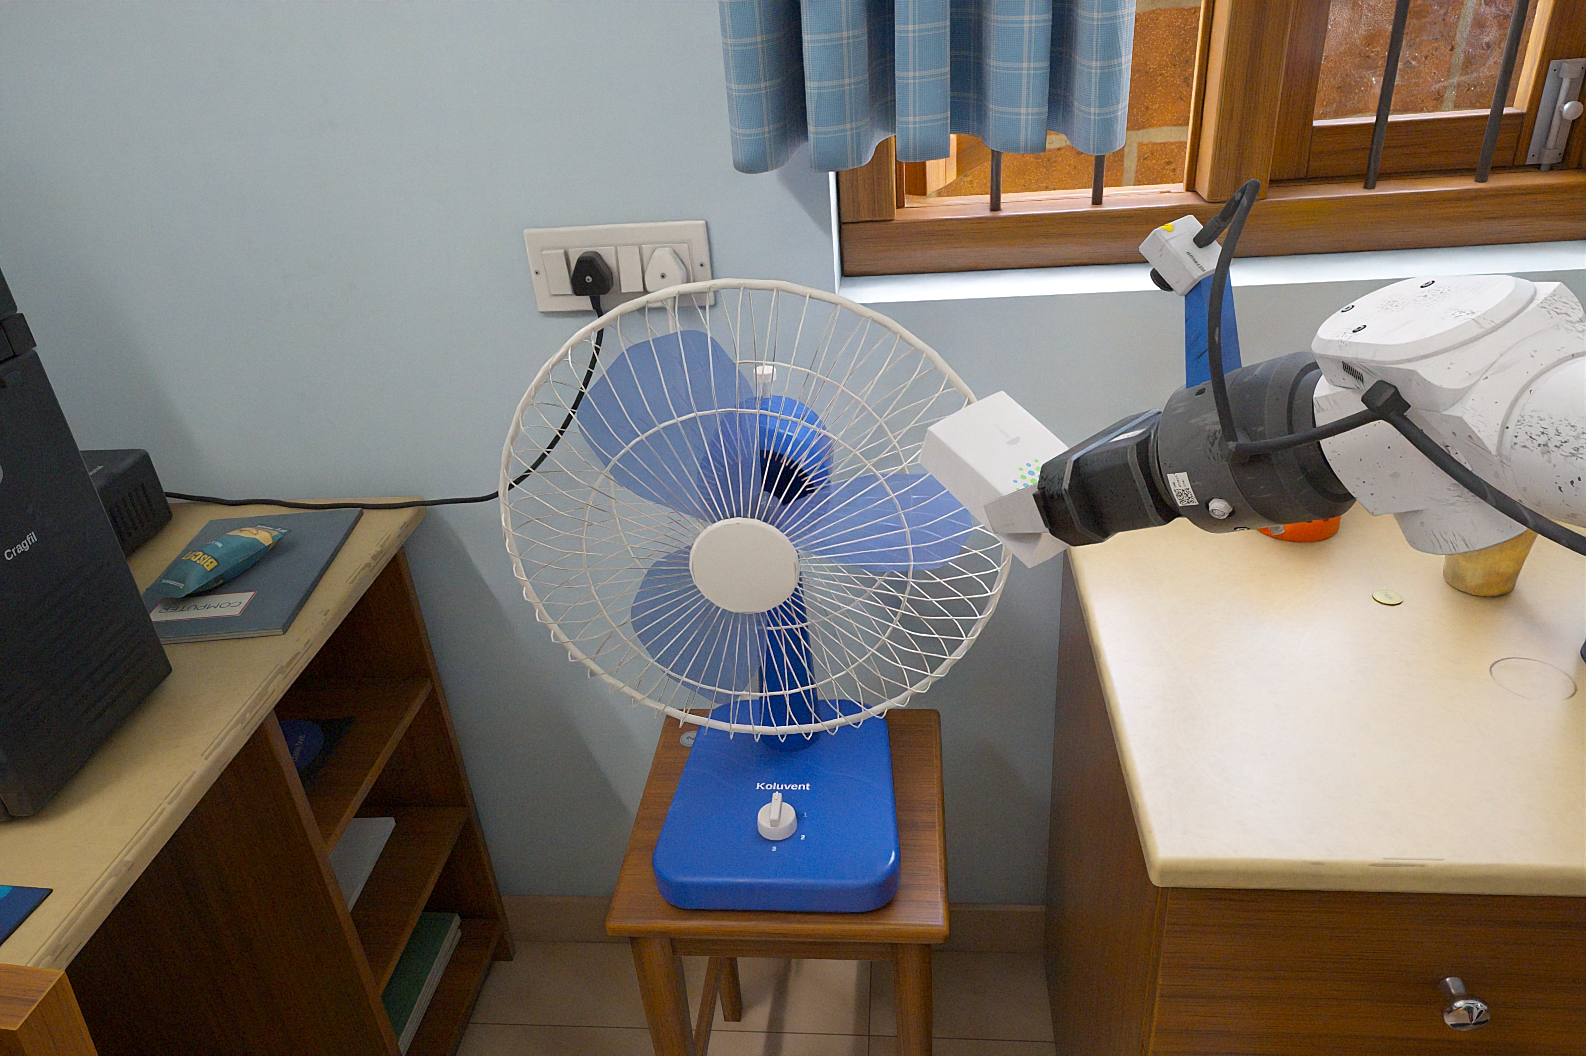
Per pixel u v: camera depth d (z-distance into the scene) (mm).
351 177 1123
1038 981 1521
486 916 1575
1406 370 458
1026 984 1519
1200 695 861
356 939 1177
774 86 910
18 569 809
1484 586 941
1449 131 1157
